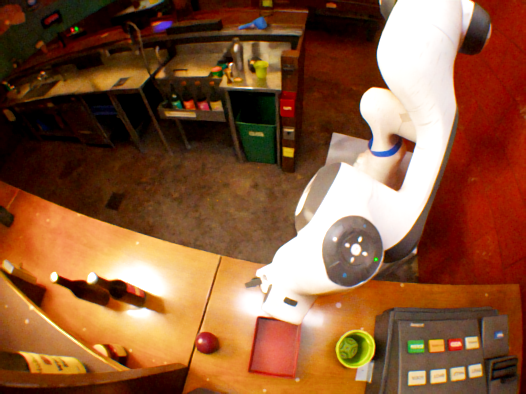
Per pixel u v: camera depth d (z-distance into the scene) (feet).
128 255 2.382
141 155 7.551
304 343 1.789
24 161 8.372
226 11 5.552
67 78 6.713
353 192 0.877
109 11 13.272
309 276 0.770
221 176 6.748
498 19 2.065
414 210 0.909
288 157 6.133
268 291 1.117
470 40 0.840
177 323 1.954
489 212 2.631
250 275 2.199
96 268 2.295
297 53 3.980
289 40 5.153
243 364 1.717
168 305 2.058
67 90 6.038
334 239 0.713
